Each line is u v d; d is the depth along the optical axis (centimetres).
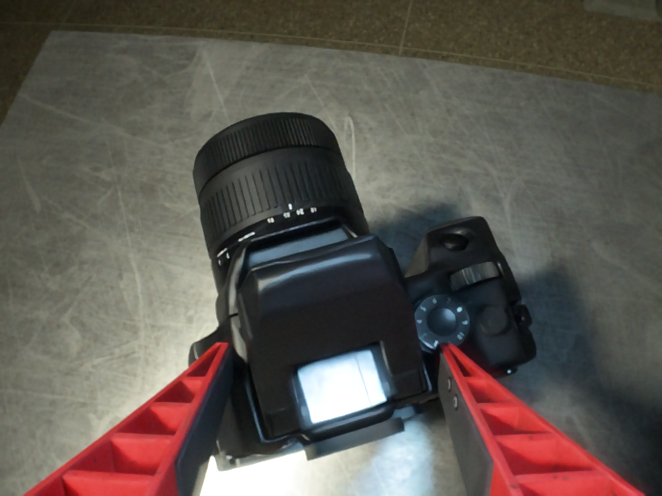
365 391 16.3
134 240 41.0
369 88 43.8
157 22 169.4
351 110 43.2
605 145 39.9
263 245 18.6
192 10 169.6
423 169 40.6
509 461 11.9
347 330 14.2
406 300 14.1
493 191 39.4
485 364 18.6
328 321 13.8
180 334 37.9
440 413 34.2
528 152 40.3
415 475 32.9
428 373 17.4
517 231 38.1
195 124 44.3
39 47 172.2
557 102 41.6
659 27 149.6
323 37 159.3
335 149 23.5
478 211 39.0
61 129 45.8
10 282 40.8
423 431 33.9
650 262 36.2
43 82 48.2
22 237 42.2
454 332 18.4
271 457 18.5
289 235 18.5
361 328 14.3
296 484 33.5
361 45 156.7
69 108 46.6
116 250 40.8
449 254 20.1
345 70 44.7
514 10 156.4
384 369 16.5
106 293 39.6
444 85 43.2
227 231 21.2
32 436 36.1
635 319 34.9
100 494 10.3
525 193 39.1
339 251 13.2
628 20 151.5
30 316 39.6
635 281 35.8
